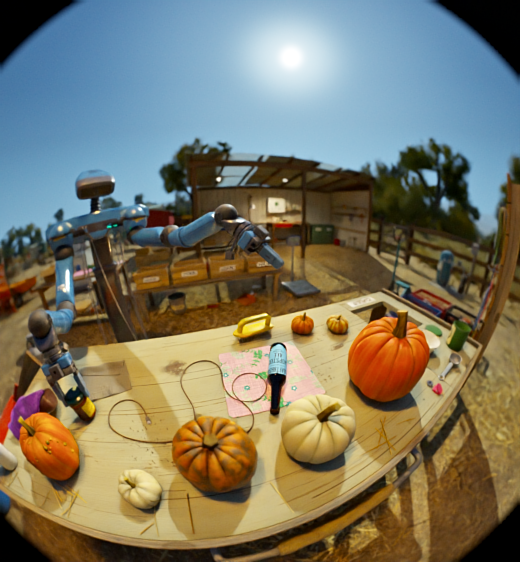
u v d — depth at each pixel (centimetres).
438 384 38.8
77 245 358.1
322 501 21.4
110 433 32.8
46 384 39.2
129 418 38.8
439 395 36.9
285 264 470.3
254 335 76.7
